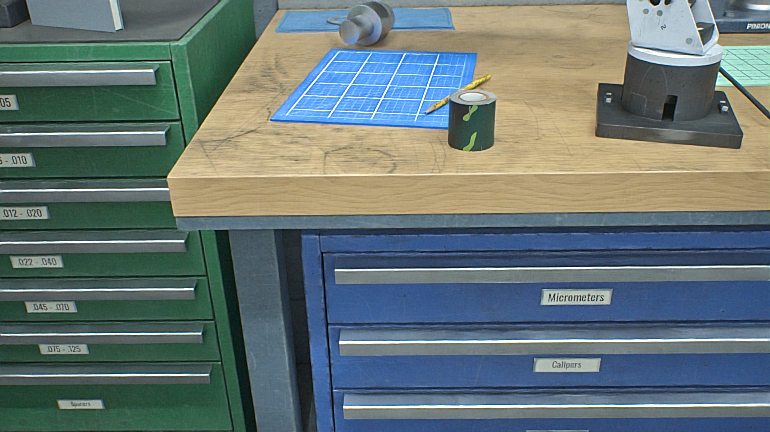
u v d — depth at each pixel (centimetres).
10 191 97.0
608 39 107.9
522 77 91.7
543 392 85.3
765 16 109.4
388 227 68.9
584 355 82.7
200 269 106.0
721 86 87.1
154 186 97.2
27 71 88.8
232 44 115.1
